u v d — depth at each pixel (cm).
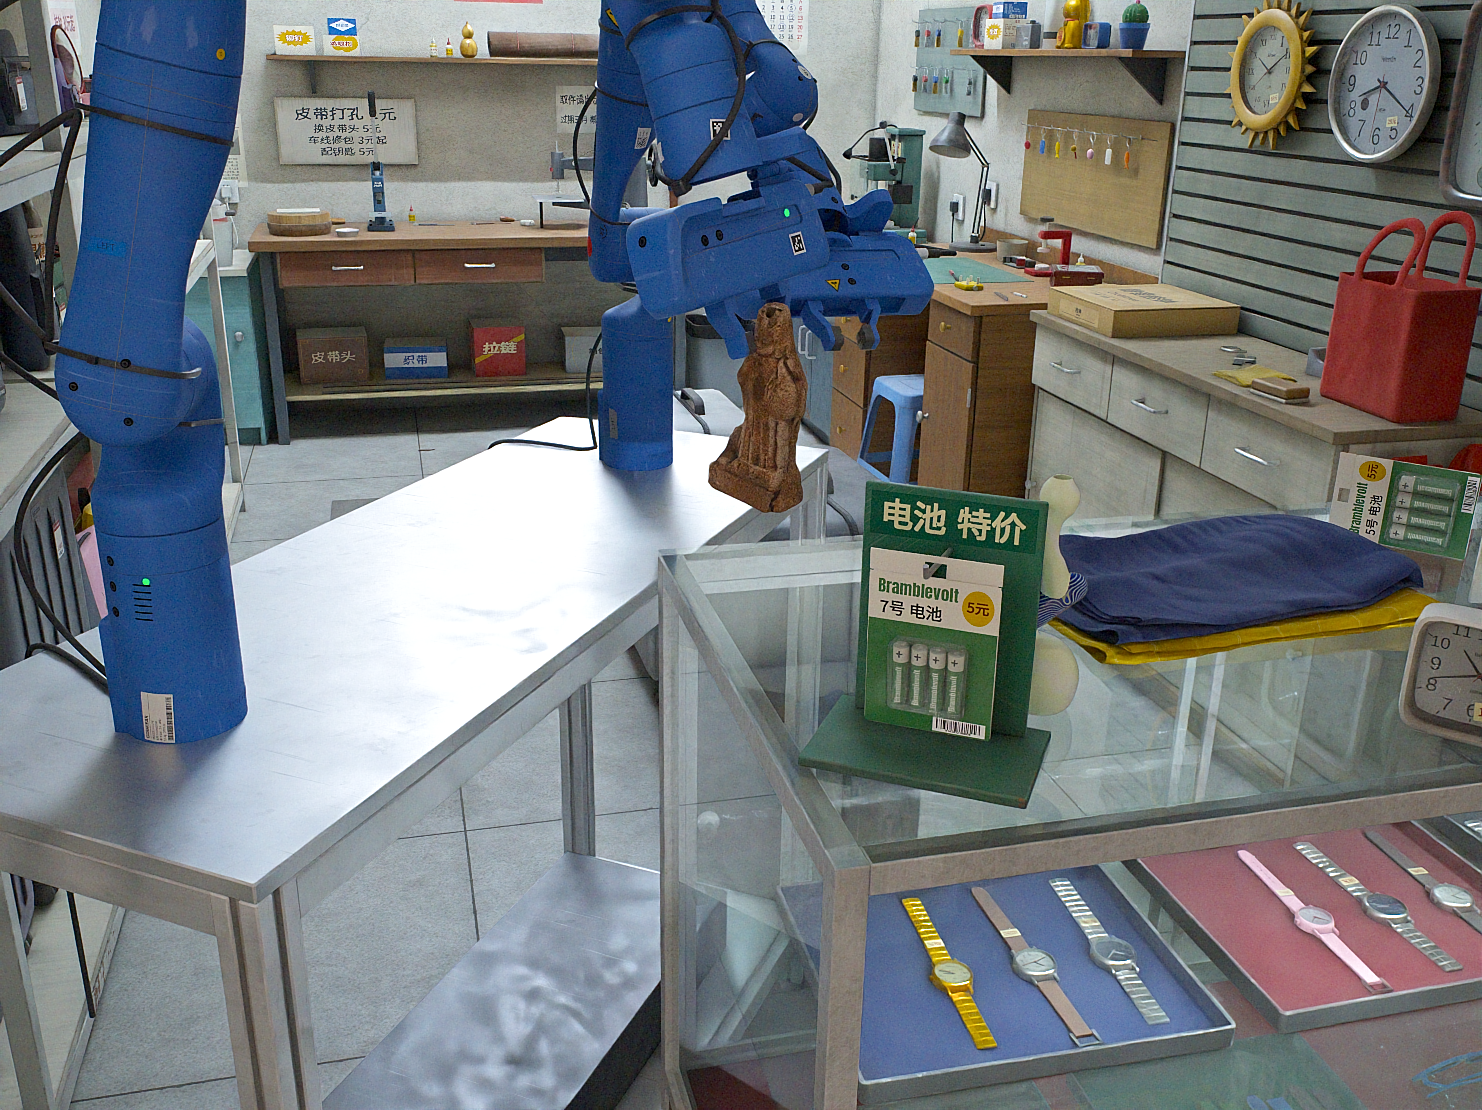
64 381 95.0
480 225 533.7
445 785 108.8
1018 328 363.6
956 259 437.0
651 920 192.8
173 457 103.2
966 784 85.6
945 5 497.4
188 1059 200.6
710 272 100.1
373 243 490.2
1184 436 289.5
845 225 133.4
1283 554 119.9
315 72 516.1
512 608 133.1
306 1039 96.2
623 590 138.0
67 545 230.4
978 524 87.7
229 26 89.9
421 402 568.7
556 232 517.3
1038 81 432.0
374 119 499.1
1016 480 379.2
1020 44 416.8
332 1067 199.6
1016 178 451.9
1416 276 256.9
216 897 90.2
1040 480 360.8
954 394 377.2
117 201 91.0
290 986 93.9
